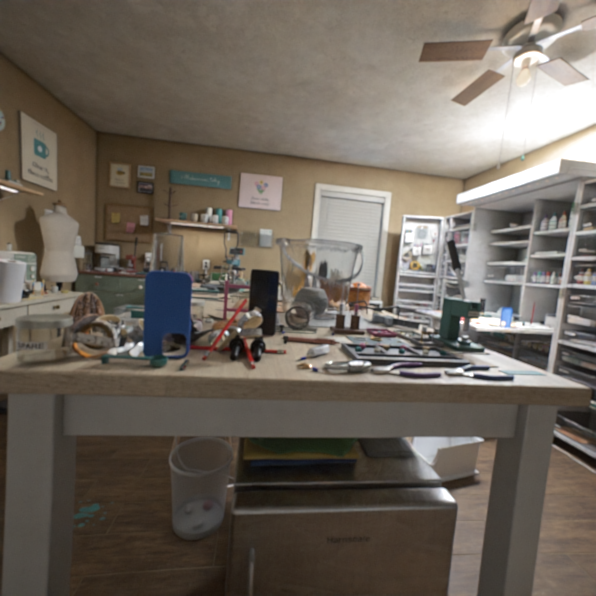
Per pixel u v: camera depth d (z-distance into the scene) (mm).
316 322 985
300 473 676
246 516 572
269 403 529
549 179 2100
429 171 3908
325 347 635
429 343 768
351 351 630
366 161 3752
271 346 665
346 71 2086
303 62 2031
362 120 2742
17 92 2399
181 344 623
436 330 921
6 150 2322
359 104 2483
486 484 1625
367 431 557
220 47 1957
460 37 1726
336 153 3577
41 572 489
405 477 689
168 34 1888
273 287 752
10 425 462
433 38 1745
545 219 2511
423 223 3654
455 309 802
